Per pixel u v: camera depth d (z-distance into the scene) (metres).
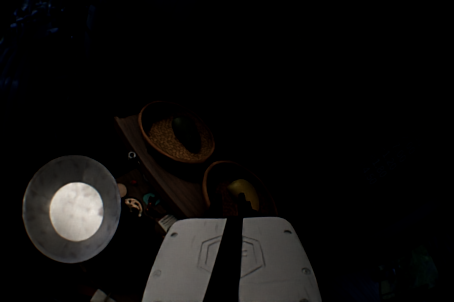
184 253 0.076
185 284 0.054
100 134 0.619
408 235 0.272
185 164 0.315
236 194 0.349
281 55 0.274
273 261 0.066
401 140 0.180
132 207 0.416
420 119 0.134
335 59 0.215
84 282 0.519
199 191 0.346
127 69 0.489
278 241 0.082
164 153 0.288
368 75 0.187
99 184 0.285
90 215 0.244
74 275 0.505
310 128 0.441
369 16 0.124
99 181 0.285
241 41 0.305
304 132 0.457
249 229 0.097
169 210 0.596
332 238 0.367
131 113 1.051
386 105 0.184
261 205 0.392
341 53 0.202
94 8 0.367
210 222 0.108
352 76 0.209
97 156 0.552
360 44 0.169
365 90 0.203
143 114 0.336
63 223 0.190
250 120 0.551
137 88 0.460
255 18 0.260
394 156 0.200
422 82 0.105
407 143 0.171
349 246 0.471
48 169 0.195
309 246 0.367
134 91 0.443
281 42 0.260
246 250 0.077
